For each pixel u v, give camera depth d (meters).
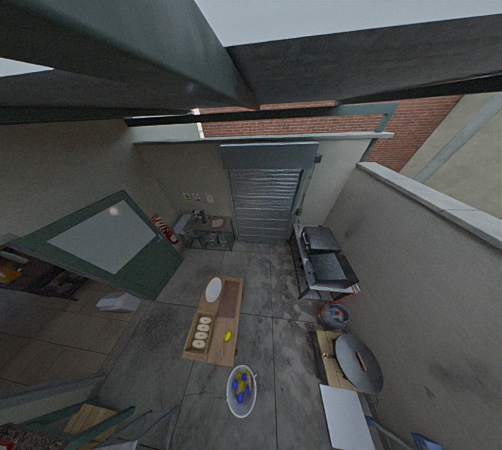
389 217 1.293
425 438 0.904
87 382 1.478
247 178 2.086
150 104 0.810
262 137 1.673
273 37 0.152
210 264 2.879
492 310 0.705
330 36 0.177
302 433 1.324
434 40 0.181
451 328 0.851
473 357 0.760
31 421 1.075
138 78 0.077
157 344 1.899
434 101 3.386
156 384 1.612
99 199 1.525
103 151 1.543
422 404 0.979
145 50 0.054
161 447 1.299
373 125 3.879
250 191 2.246
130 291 1.950
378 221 1.412
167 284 2.577
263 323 2.033
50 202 1.167
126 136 1.797
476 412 0.740
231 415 1.422
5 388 1.635
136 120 1.739
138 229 1.882
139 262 1.973
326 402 1.430
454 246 0.854
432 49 0.223
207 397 1.521
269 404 1.466
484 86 0.460
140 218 1.886
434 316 0.936
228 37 0.152
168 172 2.193
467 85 0.499
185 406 1.480
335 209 2.230
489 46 0.217
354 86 0.564
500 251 0.689
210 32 0.115
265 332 1.949
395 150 4.272
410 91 0.696
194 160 1.987
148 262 2.124
